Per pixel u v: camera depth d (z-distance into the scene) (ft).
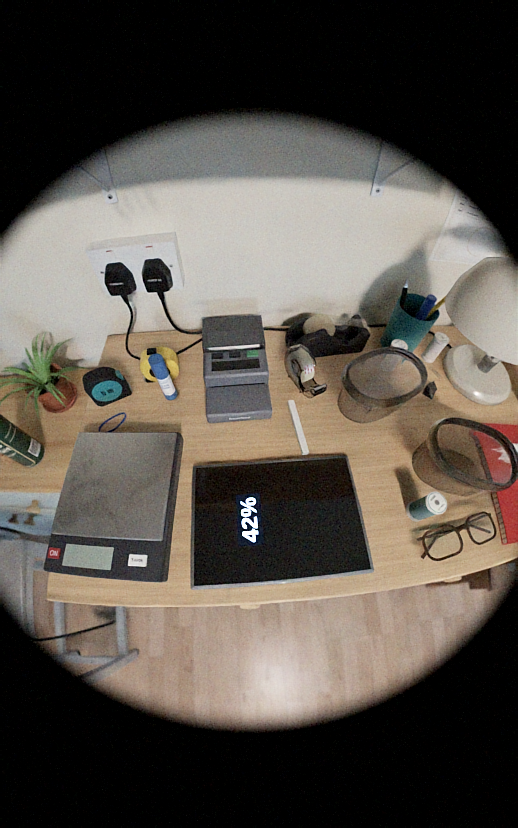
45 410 1.930
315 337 1.586
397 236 1.409
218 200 1.235
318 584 1.115
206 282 1.638
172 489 1.233
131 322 1.686
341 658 3.142
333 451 1.421
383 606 3.444
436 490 1.311
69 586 1.090
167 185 1.152
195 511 1.243
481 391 1.526
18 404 1.959
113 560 1.074
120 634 2.924
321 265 1.574
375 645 3.201
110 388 1.465
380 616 3.382
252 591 1.104
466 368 1.610
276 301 1.790
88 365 2.207
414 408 1.554
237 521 1.221
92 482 1.217
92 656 2.794
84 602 1.063
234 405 1.445
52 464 1.719
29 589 1.695
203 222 1.325
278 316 1.900
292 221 1.343
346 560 1.136
